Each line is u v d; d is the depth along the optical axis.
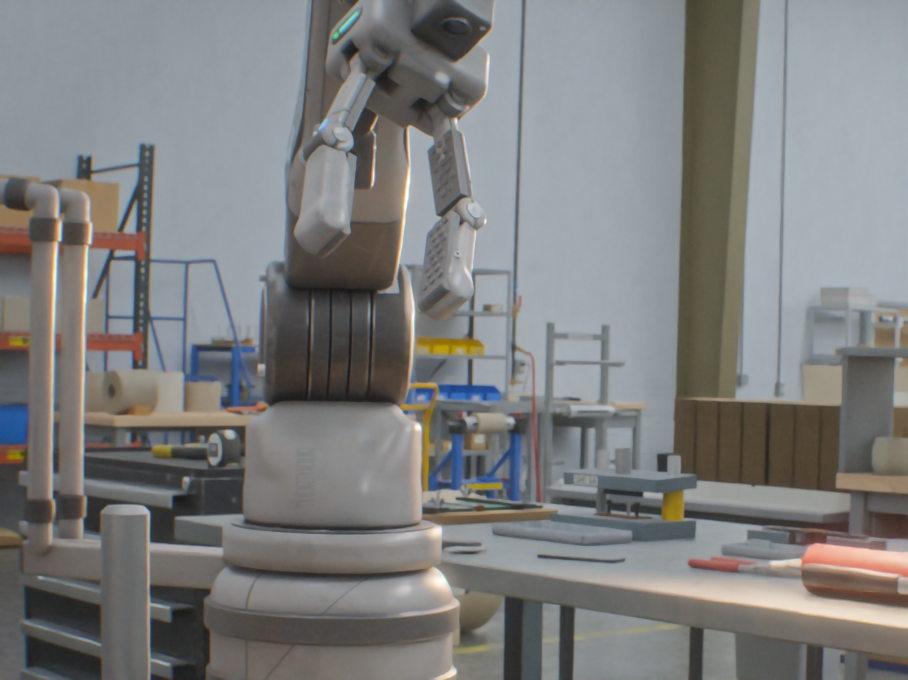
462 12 0.630
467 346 13.439
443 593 1.169
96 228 10.682
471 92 0.653
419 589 1.145
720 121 15.426
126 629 0.560
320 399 1.155
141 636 0.564
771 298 16.559
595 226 14.945
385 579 1.133
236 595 1.125
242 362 11.553
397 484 1.150
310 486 1.126
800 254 16.821
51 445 1.236
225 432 3.008
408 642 1.134
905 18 17.823
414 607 1.137
